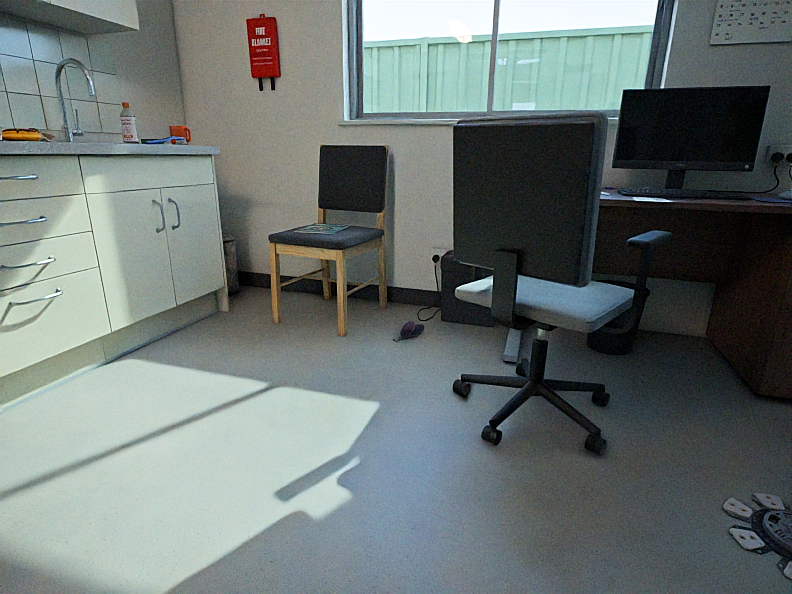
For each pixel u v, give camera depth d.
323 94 2.583
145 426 1.516
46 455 1.364
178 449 1.402
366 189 2.503
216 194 2.414
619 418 1.603
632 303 1.313
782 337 1.638
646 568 1.018
